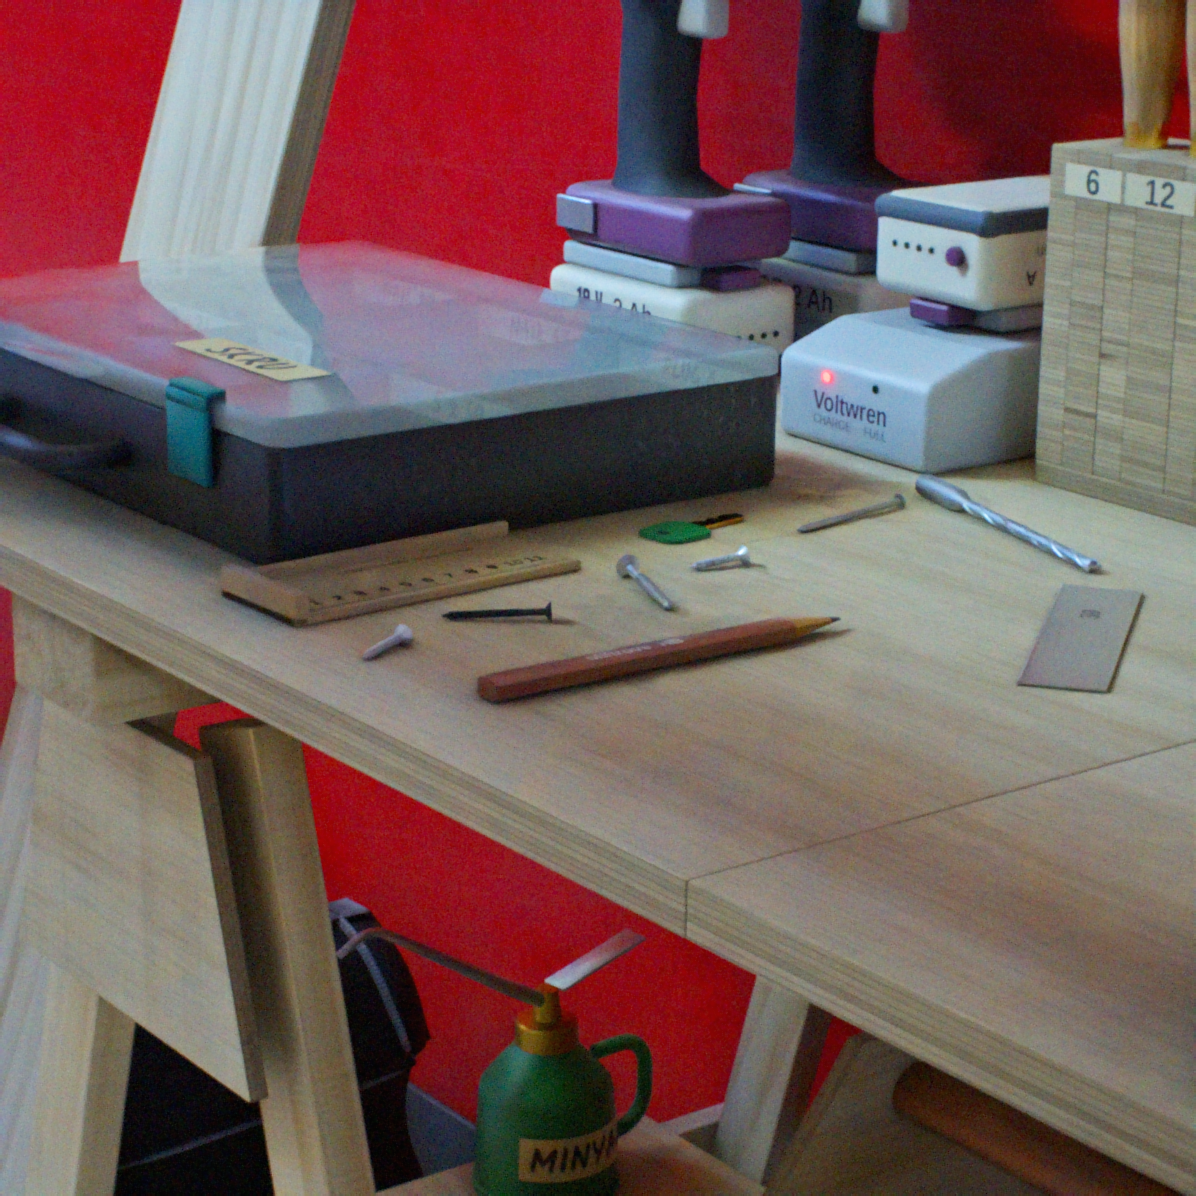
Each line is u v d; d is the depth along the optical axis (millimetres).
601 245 1482
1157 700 979
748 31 1678
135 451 1186
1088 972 761
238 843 1156
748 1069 1667
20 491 1229
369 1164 1155
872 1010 763
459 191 1938
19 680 1180
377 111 2002
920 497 1238
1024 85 1510
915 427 1270
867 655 1023
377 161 2012
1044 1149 1146
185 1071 1753
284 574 1094
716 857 837
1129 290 1204
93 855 1214
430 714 956
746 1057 1667
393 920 2159
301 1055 1143
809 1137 1187
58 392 1234
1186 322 1182
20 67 2425
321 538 1119
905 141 1588
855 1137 1202
